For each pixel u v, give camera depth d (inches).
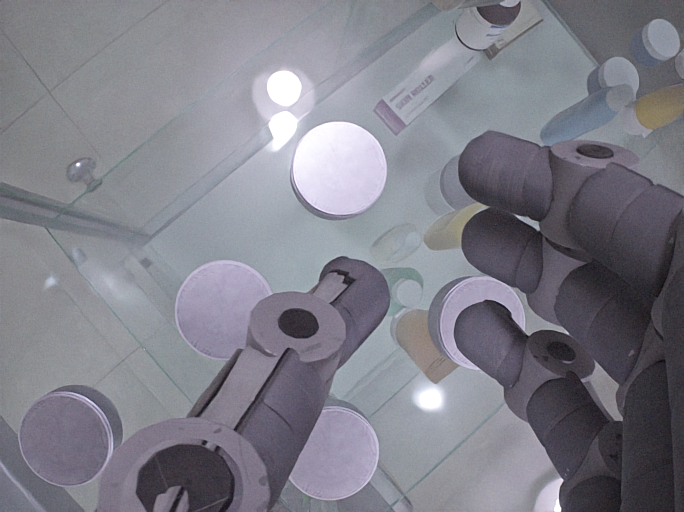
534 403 3.87
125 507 2.24
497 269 4.16
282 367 3.24
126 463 2.43
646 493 2.10
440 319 6.53
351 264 4.41
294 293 3.87
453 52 24.76
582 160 3.06
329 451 6.29
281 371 3.21
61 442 5.85
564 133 24.51
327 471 6.28
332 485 6.28
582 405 3.59
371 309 4.16
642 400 2.63
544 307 3.94
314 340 3.53
